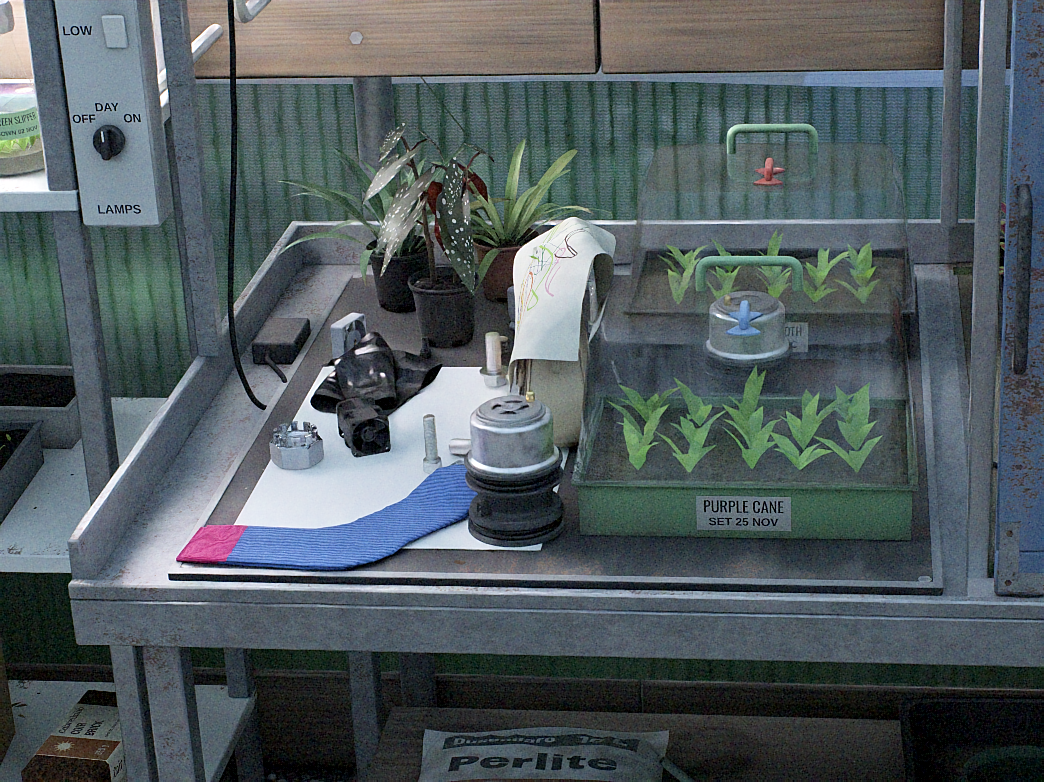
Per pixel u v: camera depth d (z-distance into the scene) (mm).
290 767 3319
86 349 2464
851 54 2701
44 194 2397
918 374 2444
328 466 2297
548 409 2112
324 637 2059
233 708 3073
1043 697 2847
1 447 2725
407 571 2081
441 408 2419
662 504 2107
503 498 2104
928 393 2394
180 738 2184
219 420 2443
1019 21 1778
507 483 2089
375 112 2858
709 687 3168
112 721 2880
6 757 2987
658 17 2715
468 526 2144
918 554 2062
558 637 2026
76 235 2414
